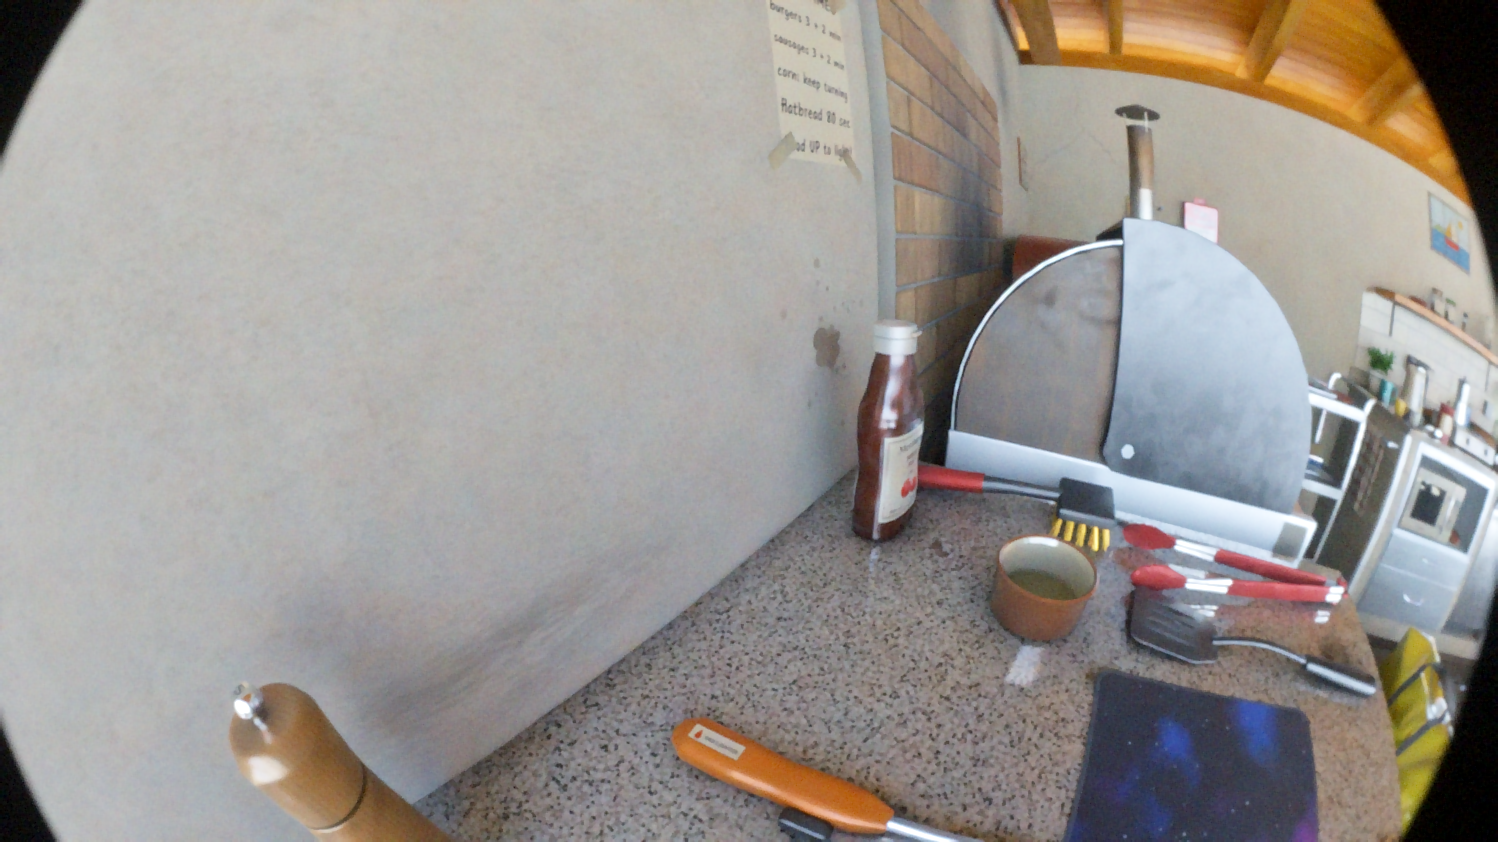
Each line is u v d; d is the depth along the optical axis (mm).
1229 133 992
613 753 267
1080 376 470
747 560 453
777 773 232
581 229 251
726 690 315
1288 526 305
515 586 265
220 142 91
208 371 116
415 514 209
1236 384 326
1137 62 1224
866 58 449
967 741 249
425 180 176
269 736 92
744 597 406
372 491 189
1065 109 1502
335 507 175
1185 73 1074
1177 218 1357
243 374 130
